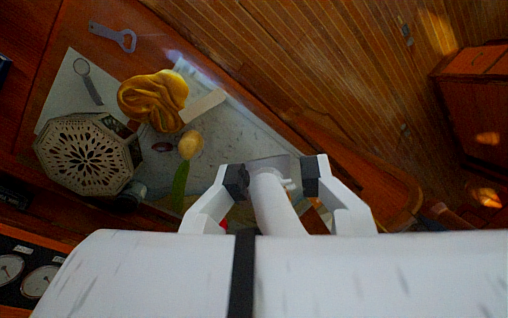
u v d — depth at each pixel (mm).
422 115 1572
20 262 252
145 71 362
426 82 1422
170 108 363
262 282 50
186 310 50
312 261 51
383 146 1652
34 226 288
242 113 442
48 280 260
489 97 1066
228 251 60
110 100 373
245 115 446
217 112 430
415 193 468
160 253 65
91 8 298
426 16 1177
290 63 1177
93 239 80
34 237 285
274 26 1061
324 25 1103
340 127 1091
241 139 473
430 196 2194
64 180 366
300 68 1203
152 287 57
